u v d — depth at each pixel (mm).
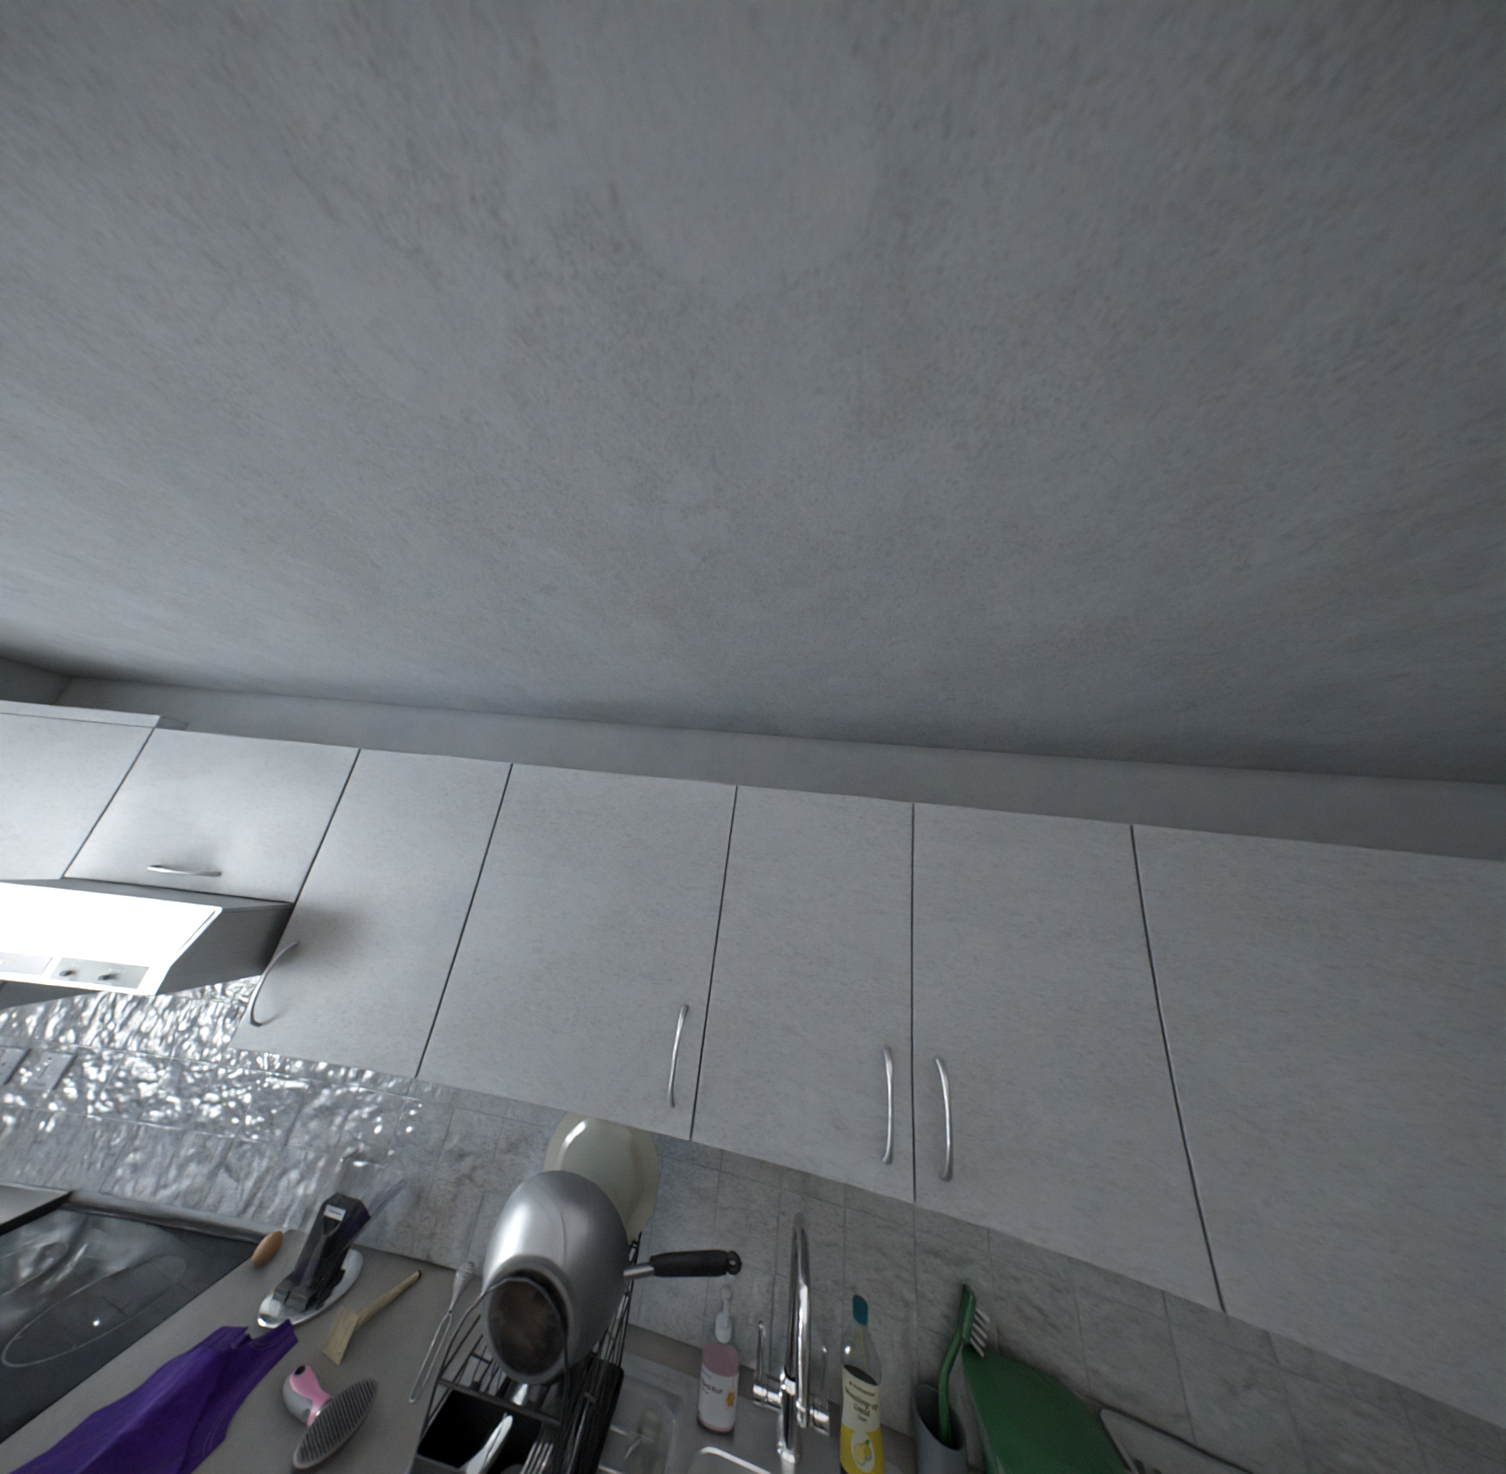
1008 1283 905
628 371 409
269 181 348
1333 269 323
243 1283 999
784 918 848
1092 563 550
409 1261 1054
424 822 1021
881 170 292
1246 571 545
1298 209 301
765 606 703
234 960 935
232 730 1586
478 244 351
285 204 356
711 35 263
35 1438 797
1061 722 972
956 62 262
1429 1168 660
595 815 966
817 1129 748
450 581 764
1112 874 794
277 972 967
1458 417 398
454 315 394
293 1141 1167
